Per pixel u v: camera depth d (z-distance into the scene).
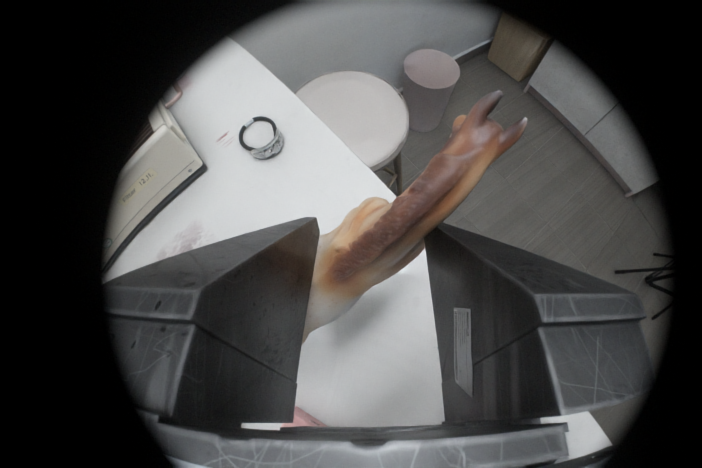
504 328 0.051
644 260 1.169
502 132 0.077
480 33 1.167
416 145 1.199
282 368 0.076
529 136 1.247
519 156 1.221
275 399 0.070
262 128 0.342
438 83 1.103
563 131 1.270
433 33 0.967
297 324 0.092
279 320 0.074
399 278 0.316
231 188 0.325
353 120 0.610
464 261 0.074
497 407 0.052
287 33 0.590
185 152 0.279
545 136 1.254
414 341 0.304
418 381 0.296
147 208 0.291
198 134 0.337
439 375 0.299
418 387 0.295
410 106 1.067
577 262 1.142
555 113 1.272
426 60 1.009
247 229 0.316
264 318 0.063
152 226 0.311
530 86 1.260
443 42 1.062
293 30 0.594
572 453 0.288
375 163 0.606
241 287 0.051
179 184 0.308
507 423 0.070
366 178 0.336
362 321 0.305
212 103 0.347
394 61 0.976
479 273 0.063
